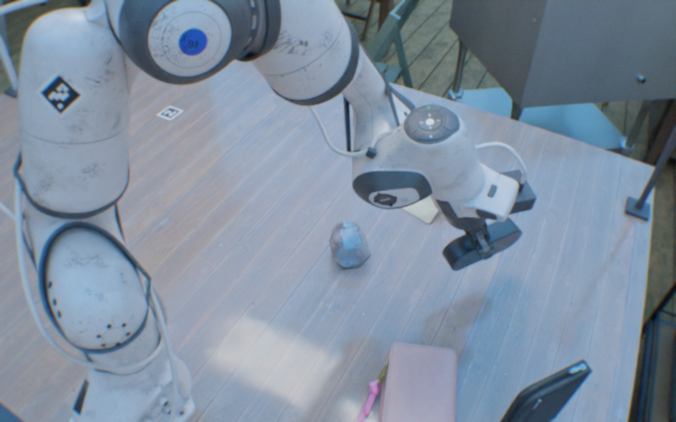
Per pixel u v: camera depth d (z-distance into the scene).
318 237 1.096
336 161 1.279
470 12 2.135
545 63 1.763
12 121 1.375
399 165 0.696
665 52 1.843
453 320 0.957
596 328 0.947
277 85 0.559
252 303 0.969
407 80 2.235
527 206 0.822
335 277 1.021
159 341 0.731
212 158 1.272
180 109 1.425
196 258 1.042
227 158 1.274
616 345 0.919
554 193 1.225
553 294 1.005
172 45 0.392
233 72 1.578
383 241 1.094
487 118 1.444
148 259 1.034
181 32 0.388
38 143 0.451
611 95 1.939
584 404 0.833
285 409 0.820
